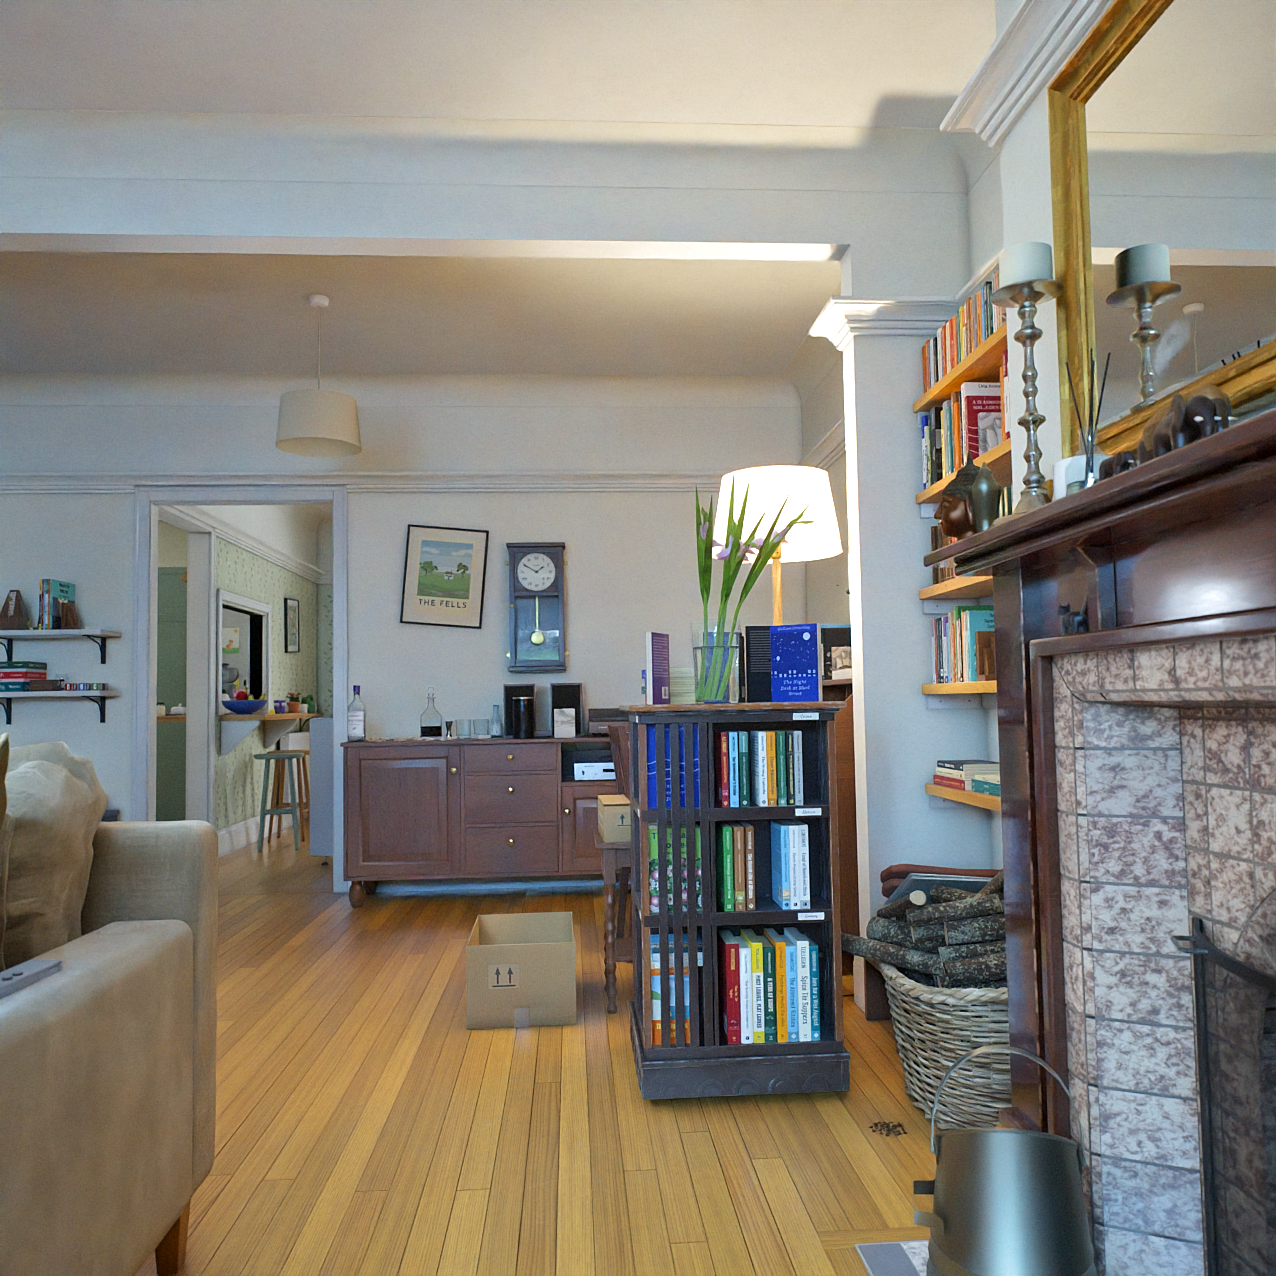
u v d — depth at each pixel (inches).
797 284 166.57
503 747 192.58
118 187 119.79
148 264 154.81
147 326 179.77
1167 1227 62.21
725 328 185.69
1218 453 42.27
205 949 68.44
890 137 122.88
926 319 124.24
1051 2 69.06
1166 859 63.04
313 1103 96.55
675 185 124.31
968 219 126.71
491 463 213.47
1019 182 78.73
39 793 60.83
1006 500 101.61
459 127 119.19
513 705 194.92
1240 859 57.51
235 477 207.23
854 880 137.85
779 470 124.09
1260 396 49.90
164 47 104.21
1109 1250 63.53
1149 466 47.13
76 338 184.94
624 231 123.64
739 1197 76.81
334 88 111.62
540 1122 91.23
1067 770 66.58
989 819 122.72
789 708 96.09
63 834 61.16
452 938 163.85
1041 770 68.20
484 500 212.94
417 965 147.22
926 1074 89.67
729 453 217.04
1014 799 72.52
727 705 95.63
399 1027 118.91
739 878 96.34
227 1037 116.40
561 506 213.97
